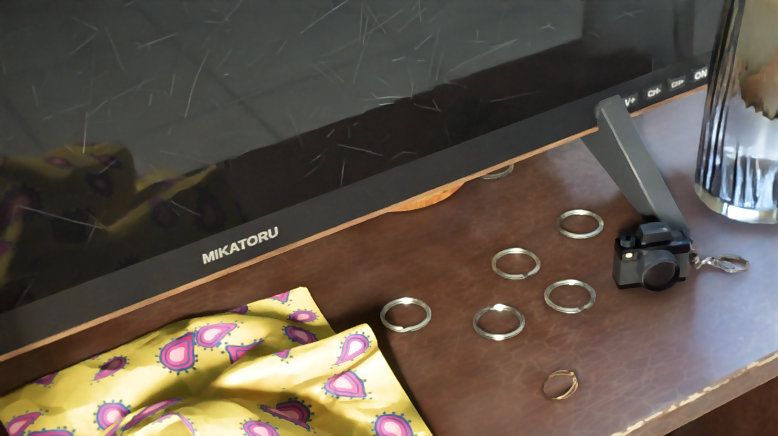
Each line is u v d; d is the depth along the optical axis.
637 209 0.801
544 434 0.653
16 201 0.614
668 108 0.920
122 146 0.630
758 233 0.787
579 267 0.769
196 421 0.558
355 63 0.682
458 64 0.721
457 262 0.780
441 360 0.705
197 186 0.666
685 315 0.726
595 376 0.687
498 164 0.777
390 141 0.722
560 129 0.792
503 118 0.760
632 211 0.814
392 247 0.796
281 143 0.682
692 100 0.927
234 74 0.645
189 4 0.612
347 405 0.659
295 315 0.740
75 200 0.631
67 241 0.640
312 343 0.643
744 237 0.784
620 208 0.818
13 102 0.588
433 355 0.709
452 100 0.732
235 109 0.655
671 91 0.830
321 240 0.807
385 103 0.707
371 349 0.652
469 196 0.839
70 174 0.622
